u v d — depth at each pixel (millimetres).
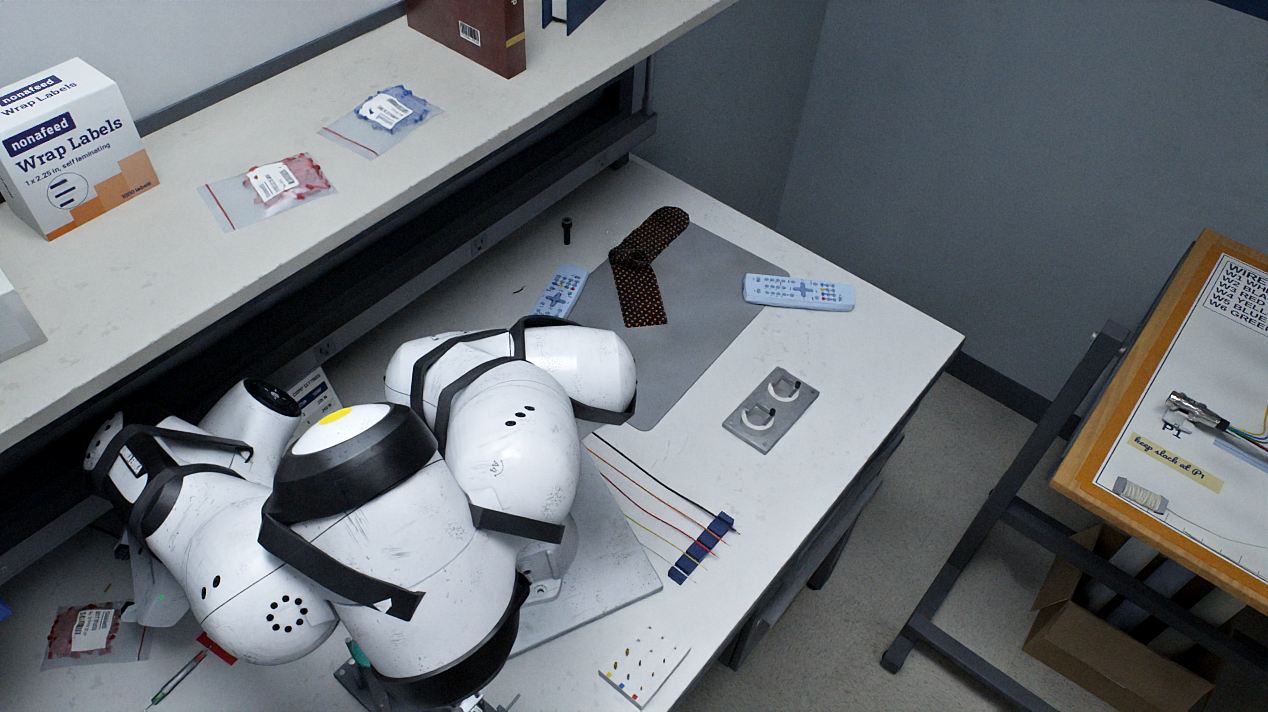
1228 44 1706
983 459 2435
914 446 2451
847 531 1912
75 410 1010
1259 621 2164
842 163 2450
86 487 1073
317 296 1273
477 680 605
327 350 1266
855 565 2203
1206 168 1857
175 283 836
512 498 635
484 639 606
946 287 2463
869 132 2337
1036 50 1943
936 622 2116
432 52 1119
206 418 960
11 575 1036
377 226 1243
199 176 939
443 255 1369
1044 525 1910
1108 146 1961
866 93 2276
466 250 1403
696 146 2046
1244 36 1682
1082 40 1871
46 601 1103
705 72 1899
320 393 1217
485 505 629
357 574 565
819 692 1992
